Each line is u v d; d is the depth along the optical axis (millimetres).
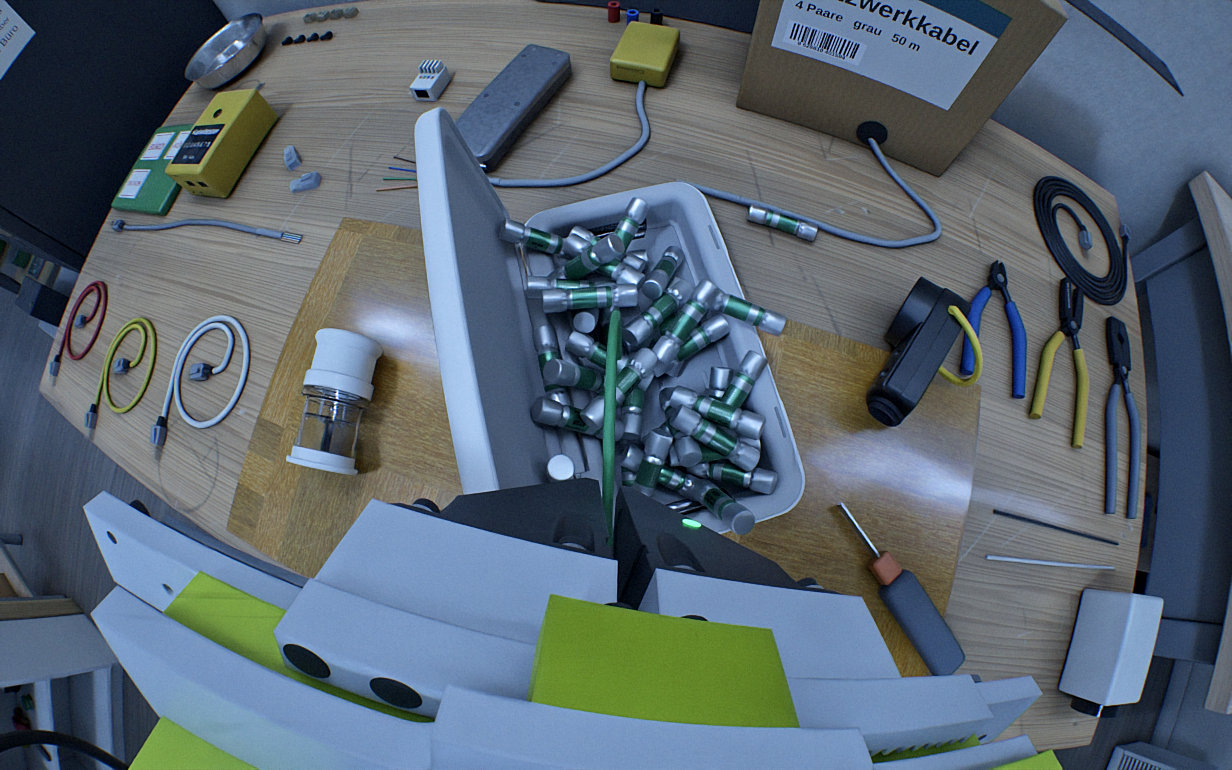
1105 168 344
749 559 95
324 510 295
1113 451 275
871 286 322
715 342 307
